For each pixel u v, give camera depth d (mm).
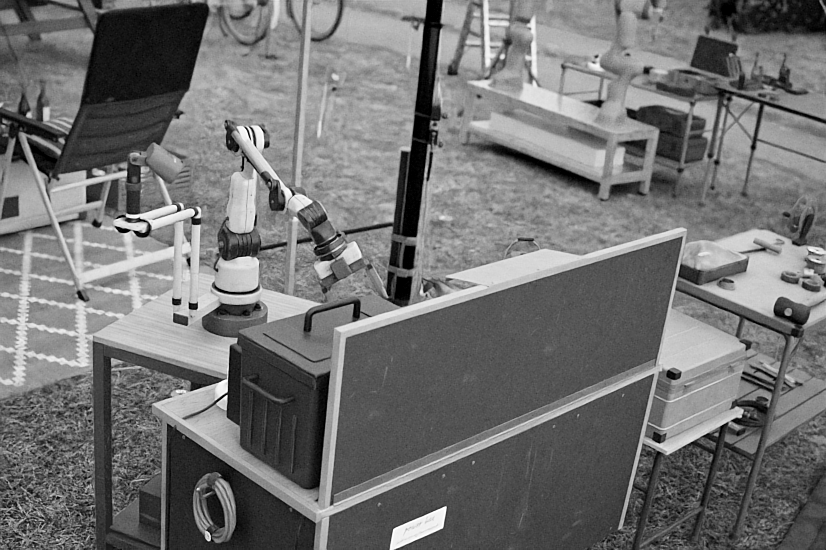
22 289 4679
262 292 3023
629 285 2441
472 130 7097
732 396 3141
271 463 2140
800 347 4793
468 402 2204
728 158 7614
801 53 12851
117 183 5549
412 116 7787
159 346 2694
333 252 2366
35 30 8080
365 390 1979
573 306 2321
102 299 4641
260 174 2427
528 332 2246
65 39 9479
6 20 10208
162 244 5235
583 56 10608
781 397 3624
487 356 2184
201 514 2268
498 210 6051
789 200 6876
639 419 2725
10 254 5016
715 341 3068
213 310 2783
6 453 3523
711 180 7078
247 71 8736
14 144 4812
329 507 2044
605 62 6256
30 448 3585
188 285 3031
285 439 2085
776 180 7271
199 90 8035
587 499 2707
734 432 3366
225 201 5840
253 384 2055
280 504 2122
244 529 2233
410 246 4623
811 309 3167
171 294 2970
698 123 6578
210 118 7330
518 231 5779
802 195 7022
